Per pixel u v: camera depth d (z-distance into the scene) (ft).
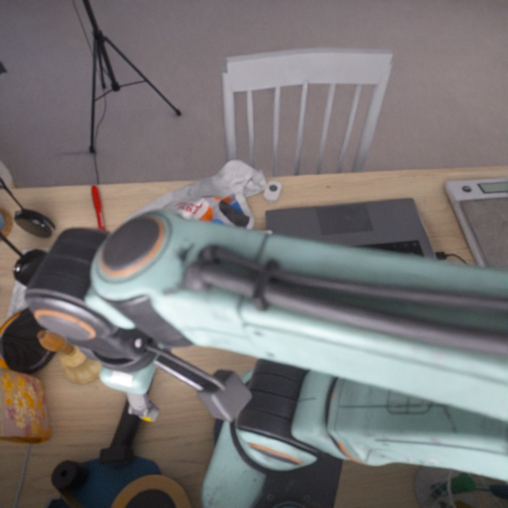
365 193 2.748
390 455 0.804
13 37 7.519
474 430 0.533
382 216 2.590
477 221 2.509
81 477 1.765
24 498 1.825
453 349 0.371
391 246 2.469
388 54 2.807
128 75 7.082
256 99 6.825
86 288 0.603
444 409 0.593
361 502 1.829
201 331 0.543
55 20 7.852
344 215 2.587
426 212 2.675
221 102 6.769
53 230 2.502
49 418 1.985
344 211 2.604
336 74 2.949
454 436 0.558
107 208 2.641
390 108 6.776
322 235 2.507
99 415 1.997
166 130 6.409
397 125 6.570
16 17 7.810
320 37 7.774
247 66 2.782
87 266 0.617
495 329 0.371
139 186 2.740
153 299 0.496
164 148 6.211
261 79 2.899
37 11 7.953
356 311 0.388
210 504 1.303
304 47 7.598
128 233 0.540
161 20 7.963
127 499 1.661
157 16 8.031
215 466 1.360
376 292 0.406
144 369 0.931
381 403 0.722
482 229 2.479
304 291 0.443
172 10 8.151
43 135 6.303
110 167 5.993
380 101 3.129
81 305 0.600
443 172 2.858
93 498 1.797
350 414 0.783
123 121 6.492
